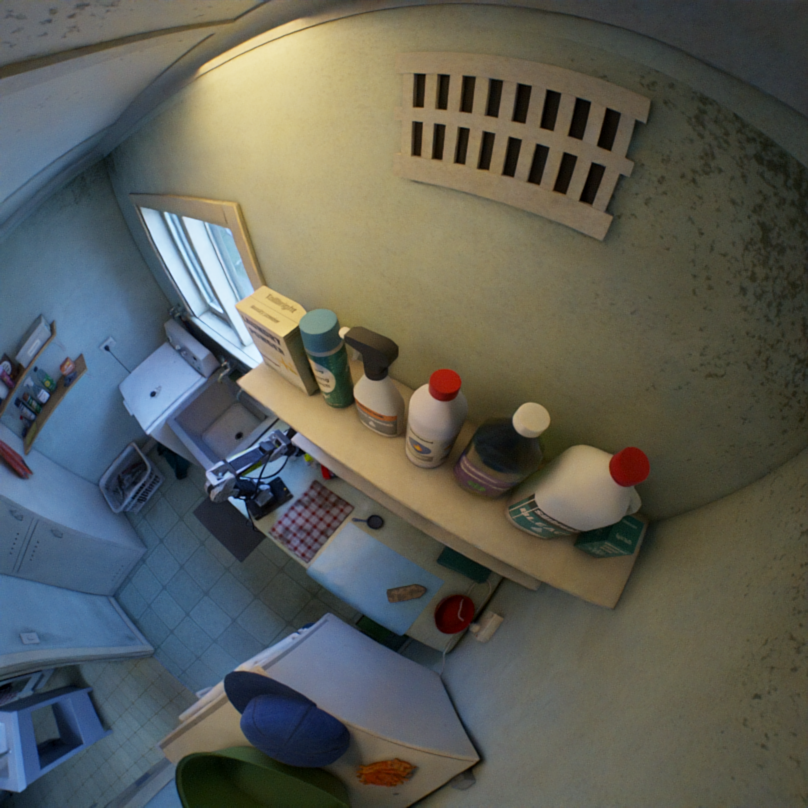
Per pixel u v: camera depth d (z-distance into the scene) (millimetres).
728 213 123
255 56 193
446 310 425
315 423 598
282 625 1509
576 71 113
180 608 1437
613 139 150
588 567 432
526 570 439
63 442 1315
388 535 1170
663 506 427
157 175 582
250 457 958
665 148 126
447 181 266
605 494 291
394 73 189
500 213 272
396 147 268
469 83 171
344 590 1021
